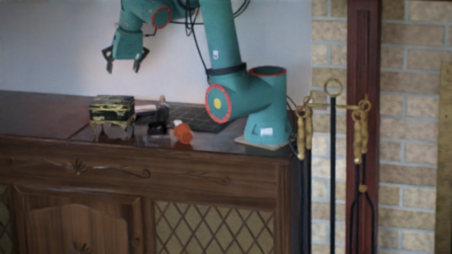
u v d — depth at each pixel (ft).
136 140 10.955
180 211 11.102
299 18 11.569
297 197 10.967
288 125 10.761
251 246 10.966
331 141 9.326
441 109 9.571
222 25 10.196
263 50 11.805
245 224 10.911
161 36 12.116
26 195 11.527
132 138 11.017
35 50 12.653
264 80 10.502
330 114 9.257
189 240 11.161
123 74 12.408
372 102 9.630
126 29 11.595
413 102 9.706
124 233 11.289
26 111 11.977
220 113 10.323
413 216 10.050
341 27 9.687
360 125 9.052
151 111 11.652
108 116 11.025
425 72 9.586
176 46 12.100
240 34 11.827
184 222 11.118
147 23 11.630
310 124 9.481
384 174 10.005
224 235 11.047
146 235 11.290
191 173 10.912
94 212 11.318
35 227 11.601
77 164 11.264
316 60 9.854
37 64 12.704
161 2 11.280
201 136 11.023
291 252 10.877
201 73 12.112
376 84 9.568
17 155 11.471
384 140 9.901
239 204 10.850
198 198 10.968
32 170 11.474
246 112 10.386
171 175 10.984
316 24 9.747
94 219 11.345
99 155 11.170
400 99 9.733
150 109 11.651
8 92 12.701
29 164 11.455
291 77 11.807
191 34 12.000
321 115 10.008
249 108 10.370
